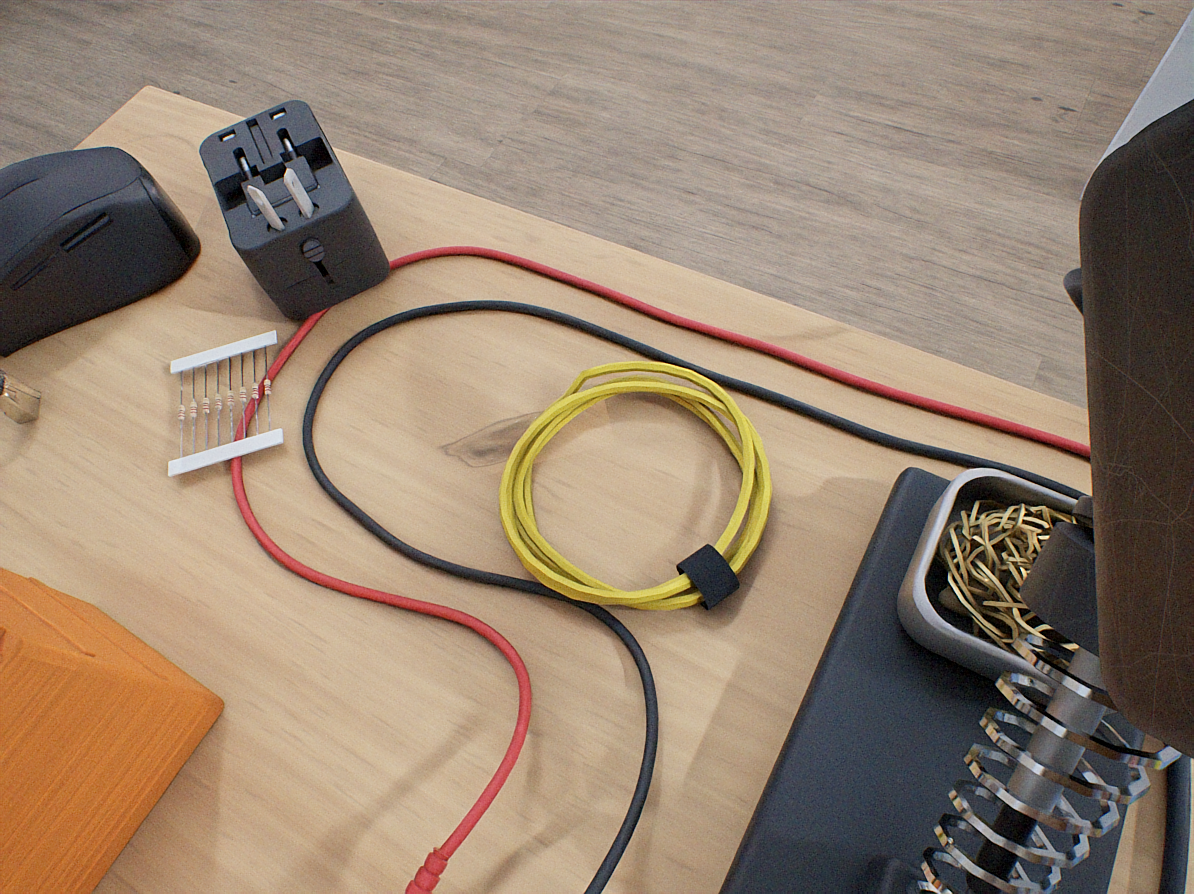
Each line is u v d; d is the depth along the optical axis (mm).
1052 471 230
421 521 247
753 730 205
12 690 156
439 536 244
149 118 372
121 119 374
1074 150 1352
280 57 1779
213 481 264
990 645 172
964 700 188
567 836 198
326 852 202
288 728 219
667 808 198
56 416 286
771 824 179
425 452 259
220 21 1888
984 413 242
